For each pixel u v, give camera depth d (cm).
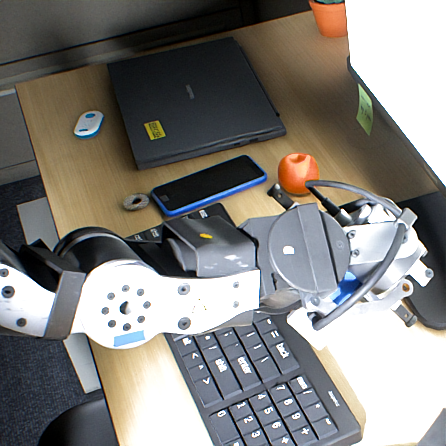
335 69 146.3
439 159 96.0
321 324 66.1
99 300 57.1
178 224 64.2
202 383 94.5
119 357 100.8
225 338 98.8
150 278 58.4
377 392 94.1
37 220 204.6
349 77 144.0
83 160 131.6
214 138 129.6
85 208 122.6
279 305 69.4
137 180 126.7
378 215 68.8
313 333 71.0
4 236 246.3
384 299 68.5
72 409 135.3
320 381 93.0
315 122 134.7
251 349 97.1
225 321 63.2
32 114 142.7
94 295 56.8
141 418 93.9
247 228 63.8
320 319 69.1
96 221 120.2
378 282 70.4
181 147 128.5
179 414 93.9
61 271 55.6
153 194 122.2
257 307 63.5
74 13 243.3
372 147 128.5
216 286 61.1
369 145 128.9
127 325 58.8
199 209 120.5
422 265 71.1
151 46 257.1
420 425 90.5
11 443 191.4
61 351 211.1
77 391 201.2
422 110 96.6
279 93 141.9
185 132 131.4
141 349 101.5
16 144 259.2
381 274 65.1
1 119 253.1
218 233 63.7
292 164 118.5
